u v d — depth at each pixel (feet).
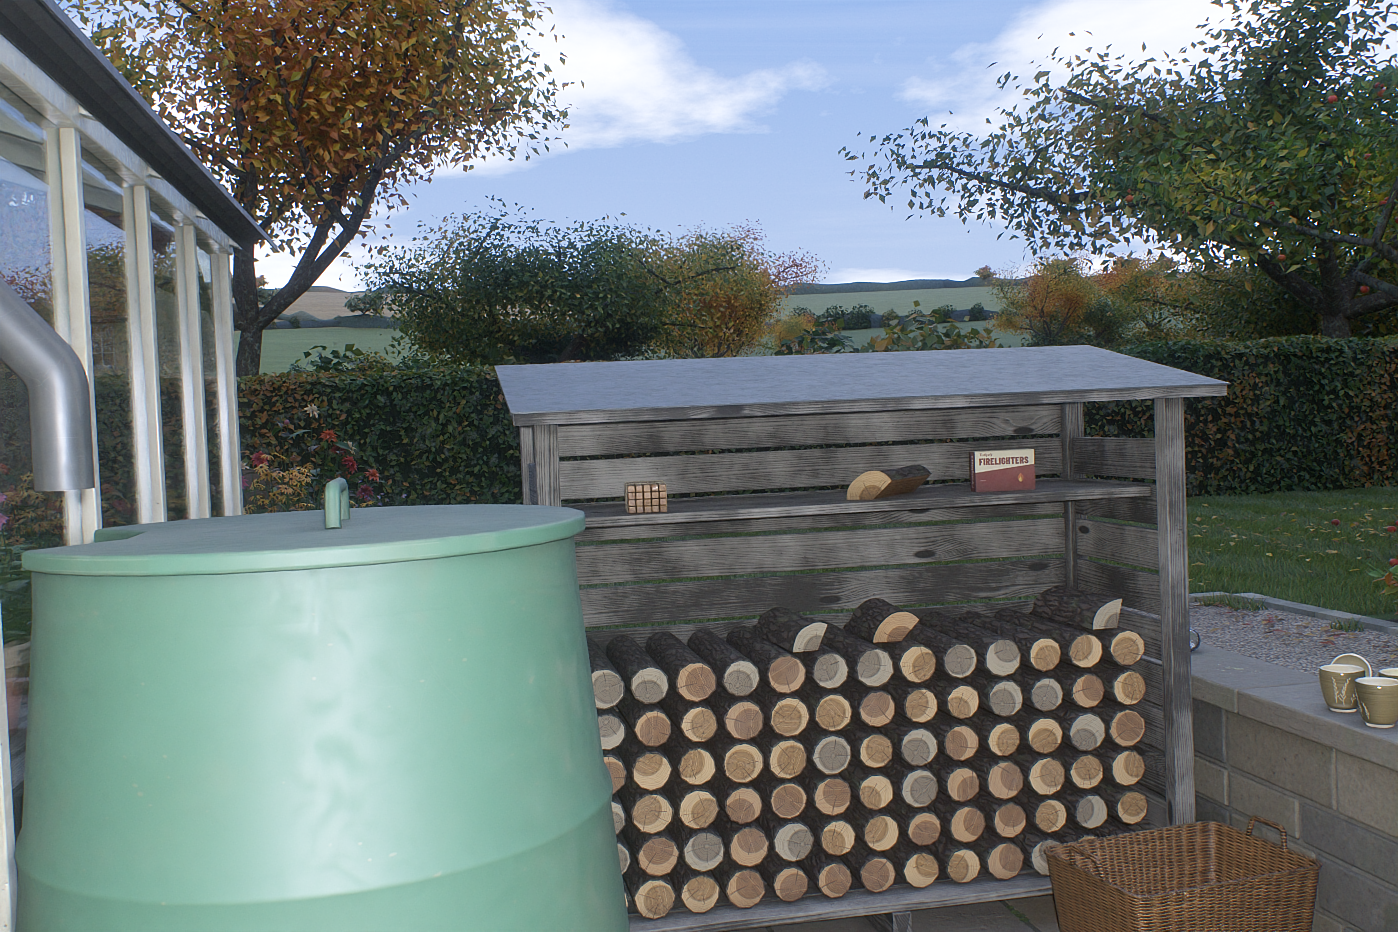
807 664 10.284
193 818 3.214
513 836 3.474
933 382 10.219
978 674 10.749
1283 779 9.815
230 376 11.468
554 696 3.675
